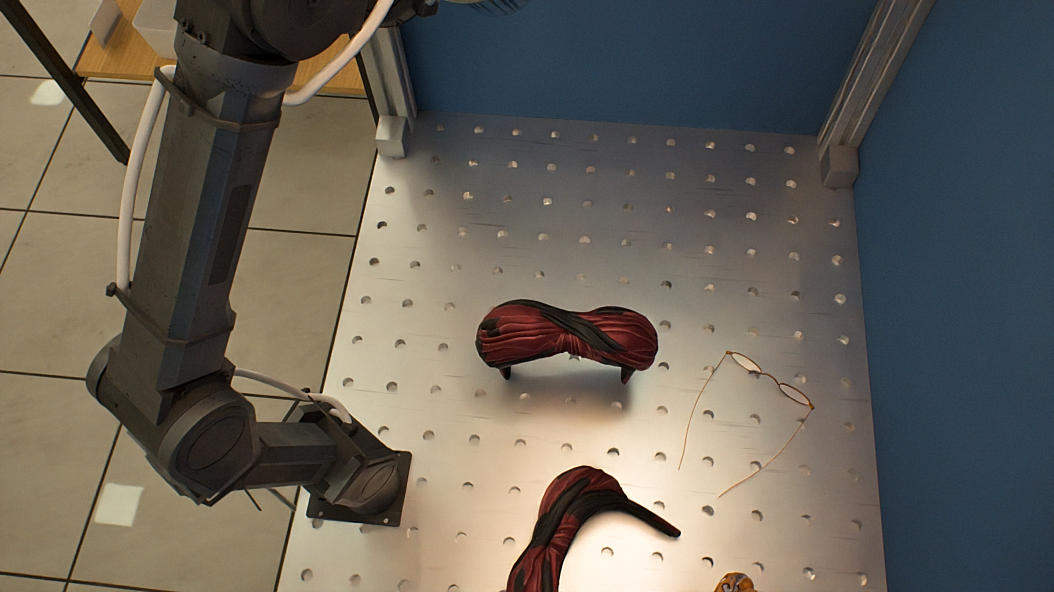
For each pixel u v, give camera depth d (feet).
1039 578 1.840
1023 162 2.057
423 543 2.827
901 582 2.599
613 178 3.486
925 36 2.763
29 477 5.488
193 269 1.395
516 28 3.182
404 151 3.527
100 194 6.512
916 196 2.732
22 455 5.558
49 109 6.923
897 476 2.702
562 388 3.067
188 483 1.661
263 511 5.341
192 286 1.414
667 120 3.566
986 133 2.268
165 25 5.880
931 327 2.530
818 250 3.301
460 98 3.581
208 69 1.208
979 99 2.327
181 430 1.550
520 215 3.416
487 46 3.284
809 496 2.861
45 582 5.177
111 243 6.302
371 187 3.501
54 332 5.972
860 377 3.053
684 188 3.453
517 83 3.458
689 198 3.430
